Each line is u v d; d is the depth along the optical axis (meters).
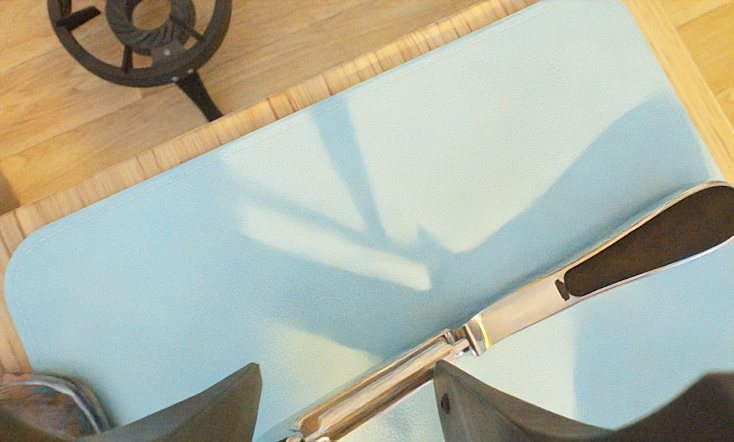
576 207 0.183
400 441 0.169
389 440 0.169
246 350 0.171
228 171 0.178
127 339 0.169
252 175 0.178
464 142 0.184
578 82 0.189
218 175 0.178
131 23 0.965
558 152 0.185
